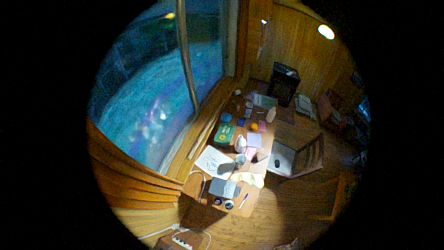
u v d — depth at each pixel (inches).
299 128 78.97
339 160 59.36
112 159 6.21
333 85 66.47
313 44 50.12
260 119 45.46
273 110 39.12
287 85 72.00
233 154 37.12
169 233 23.89
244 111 44.13
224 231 39.96
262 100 51.08
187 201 43.50
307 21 34.54
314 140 36.93
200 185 30.84
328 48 42.32
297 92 99.84
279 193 52.84
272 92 83.02
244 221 44.01
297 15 34.91
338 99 63.78
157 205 15.71
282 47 70.01
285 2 25.23
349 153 61.19
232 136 39.75
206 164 34.84
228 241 35.40
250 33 41.36
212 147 38.26
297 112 88.73
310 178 55.67
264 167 34.53
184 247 18.30
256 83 108.71
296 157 47.39
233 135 41.09
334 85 65.54
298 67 77.91
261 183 31.32
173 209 29.88
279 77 71.27
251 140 39.91
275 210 46.65
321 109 78.28
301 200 47.72
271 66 91.20
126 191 7.90
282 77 70.09
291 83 70.18
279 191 53.61
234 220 44.54
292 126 79.87
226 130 38.70
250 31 40.30
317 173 56.87
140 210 12.74
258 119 45.43
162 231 19.52
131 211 9.72
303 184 54.06
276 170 44.36
